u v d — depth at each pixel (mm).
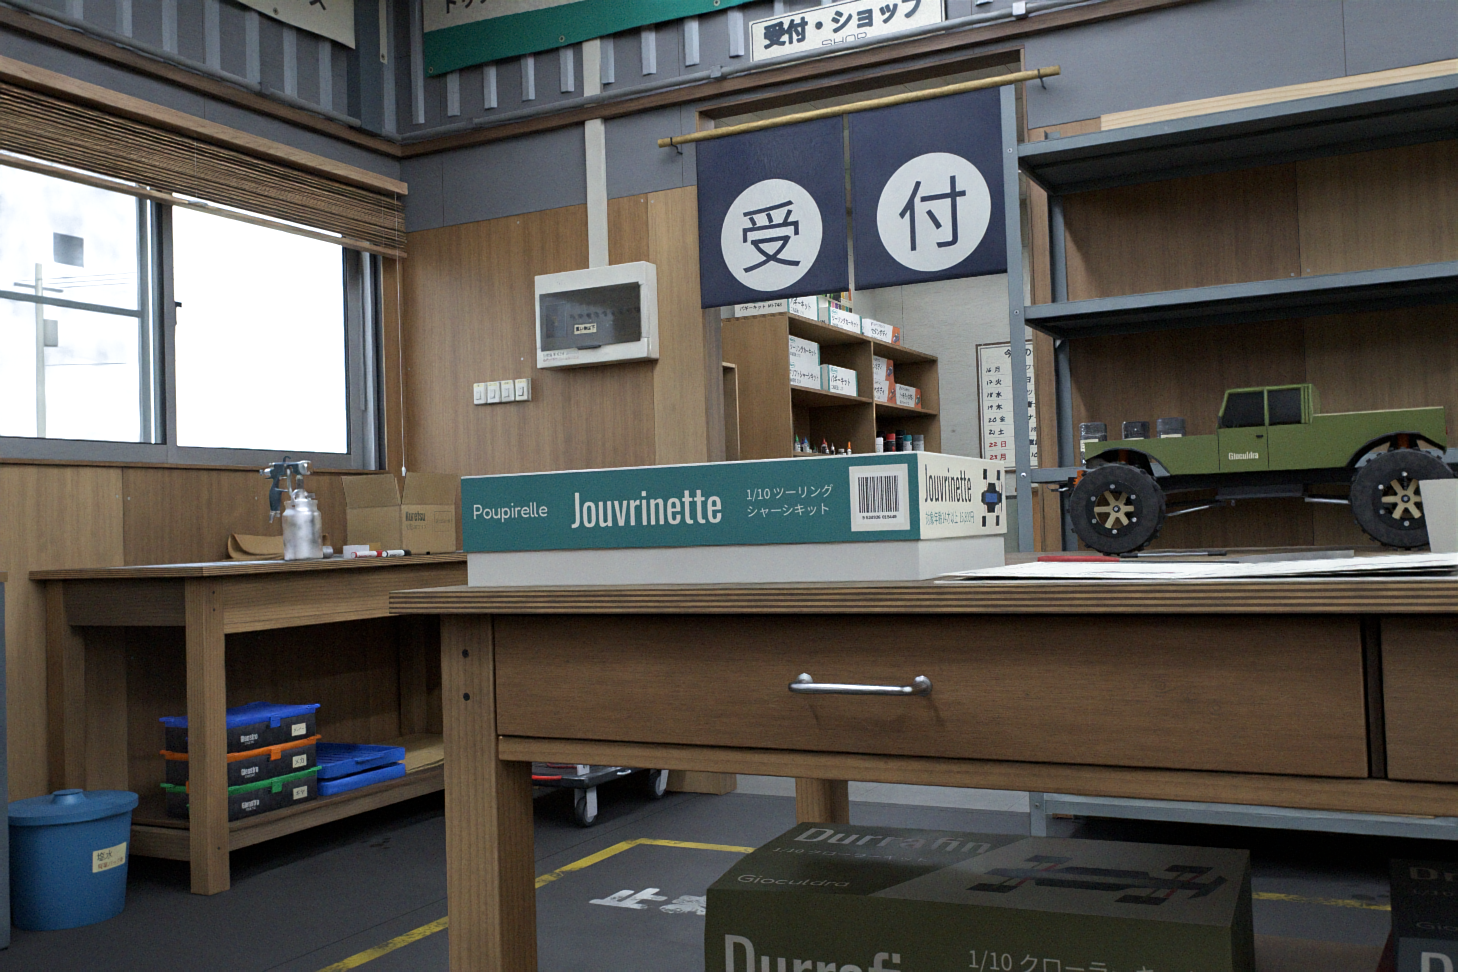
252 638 3917
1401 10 3191
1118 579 982
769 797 3933
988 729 1027
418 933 2699
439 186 4507
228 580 3143
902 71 3761
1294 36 3297
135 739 3549
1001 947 1283
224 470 3854
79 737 3309
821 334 7065
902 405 7805
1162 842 3238
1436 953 1095
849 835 1599
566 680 1203
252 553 3813
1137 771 982
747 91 3983
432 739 4217
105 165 3495
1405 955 1104
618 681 1178
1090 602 959
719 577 1185
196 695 3069
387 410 4475
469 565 1299
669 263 4096
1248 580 931
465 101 4462
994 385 8212
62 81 3361
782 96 3941
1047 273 3567
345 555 3667
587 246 4233
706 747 1145
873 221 3746
